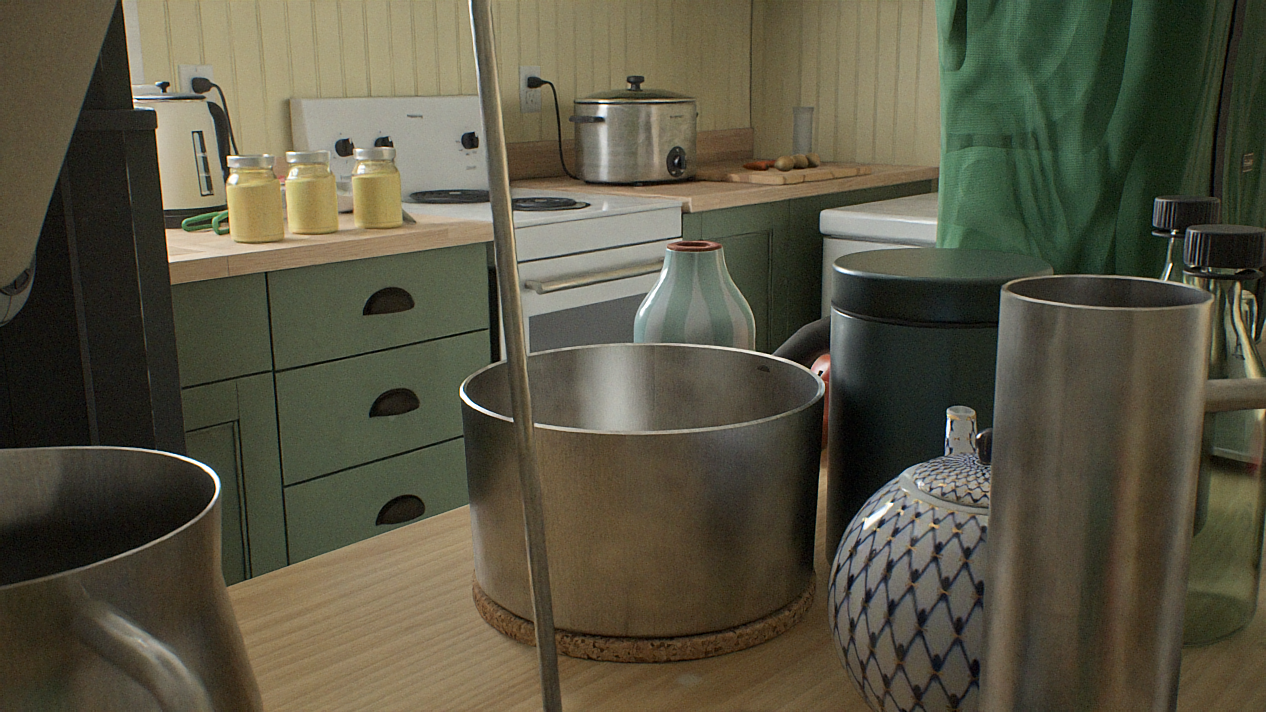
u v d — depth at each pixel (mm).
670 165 2813
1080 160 954
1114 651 320
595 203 2498
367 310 1992
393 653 572
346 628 599
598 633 561
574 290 2337
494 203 336
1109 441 308
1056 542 318
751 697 529
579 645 563
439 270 2096
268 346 1868
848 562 470
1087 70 932
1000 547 334
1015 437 324
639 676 548
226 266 1770
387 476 2075
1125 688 322
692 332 739
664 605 555
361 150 2029
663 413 716
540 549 361
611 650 559
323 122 2528
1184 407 309
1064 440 312
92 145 1001
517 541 570
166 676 253
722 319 743
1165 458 310
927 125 3325
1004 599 334
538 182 2932
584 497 545
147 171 1034
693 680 544
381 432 2052
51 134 288
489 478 576
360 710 521
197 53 2372
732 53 3601
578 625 563
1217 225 568
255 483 1885
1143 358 302
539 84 2991
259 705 340
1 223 286
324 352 1945
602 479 540
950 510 446
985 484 452
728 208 2676
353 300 1972
